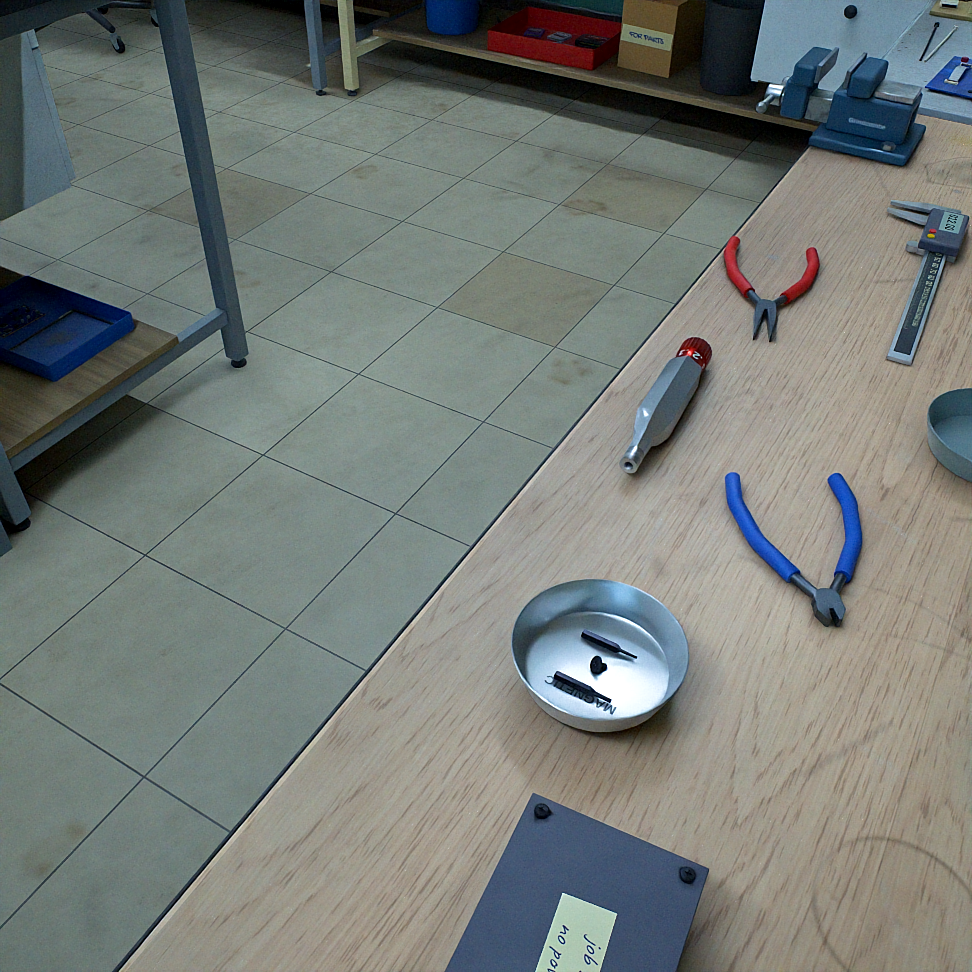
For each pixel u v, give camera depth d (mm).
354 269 2282
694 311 682
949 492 545
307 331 2086
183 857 1208
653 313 2156
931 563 504
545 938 326
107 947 1124
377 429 1841
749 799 402
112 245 2356
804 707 436
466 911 366
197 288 2212
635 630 457
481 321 2123
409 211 2504
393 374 1973
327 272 2271
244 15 3699
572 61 2849
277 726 1352
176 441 1808
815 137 889
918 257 744
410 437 1824
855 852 385
